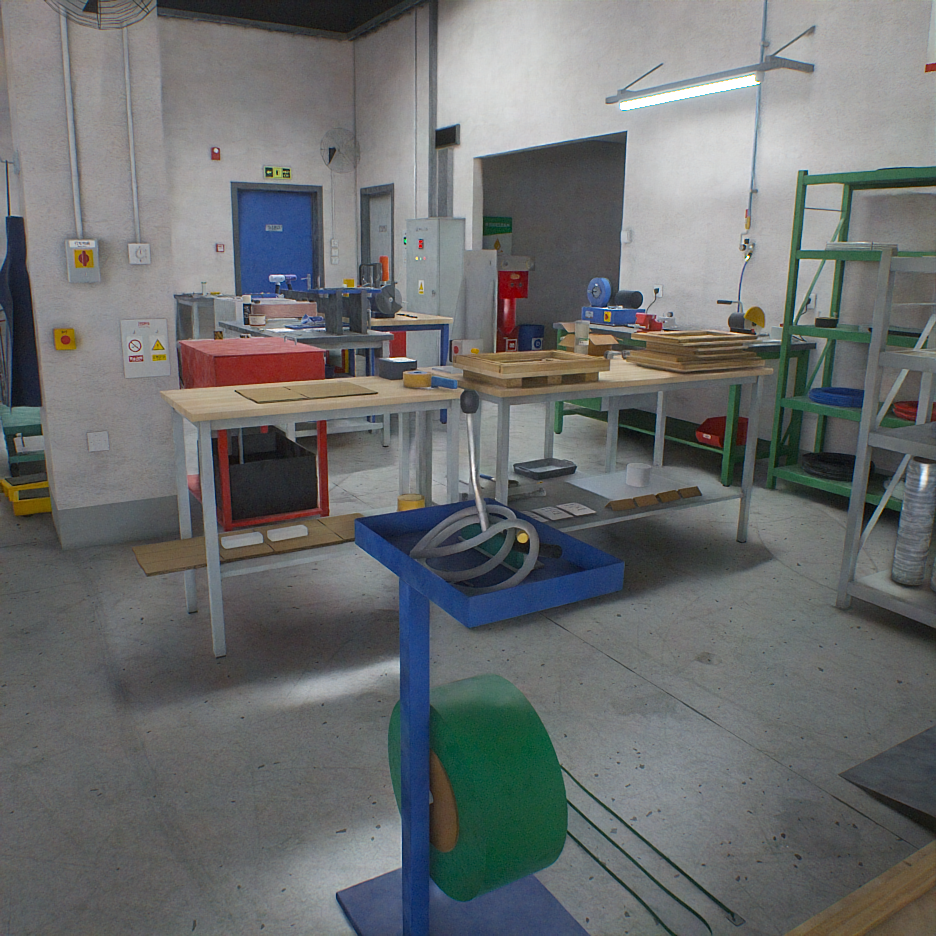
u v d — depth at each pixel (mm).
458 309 4086
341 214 10643
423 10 8673
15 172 3532
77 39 3299
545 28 6961
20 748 2229
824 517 4384
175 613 3107
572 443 6056
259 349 3858
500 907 1687
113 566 3561
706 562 3711
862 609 3219
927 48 4237
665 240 6069
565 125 6894
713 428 5380
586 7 6486
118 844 1872
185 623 3025
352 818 1985
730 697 2561
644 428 5730
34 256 3402
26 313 3647
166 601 3213
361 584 3415
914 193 4410
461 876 1445
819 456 4846
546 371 3130
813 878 1794
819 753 2265
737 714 2464
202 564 2760
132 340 3650
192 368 3999
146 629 2969
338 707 2480
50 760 2181
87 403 3640
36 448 5685
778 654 2845
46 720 2370
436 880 1542
